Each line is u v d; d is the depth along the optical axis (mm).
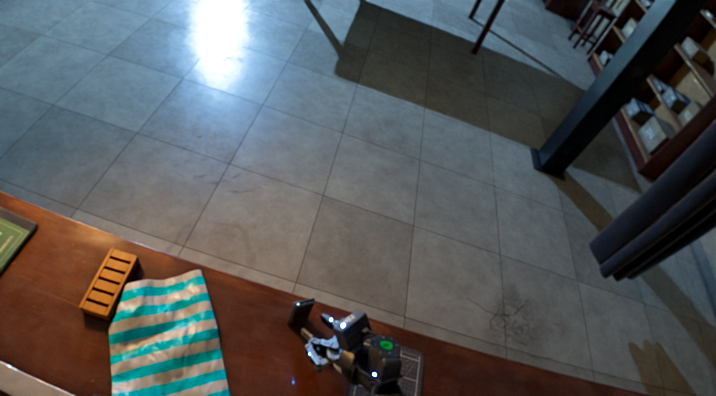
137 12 2968
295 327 925
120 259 883
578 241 2685
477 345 1986
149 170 2103
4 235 841
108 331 804
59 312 795
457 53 3926
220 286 937
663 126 3491
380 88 3164
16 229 859
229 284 946
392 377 676
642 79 2353
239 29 3162
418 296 2073
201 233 1960
